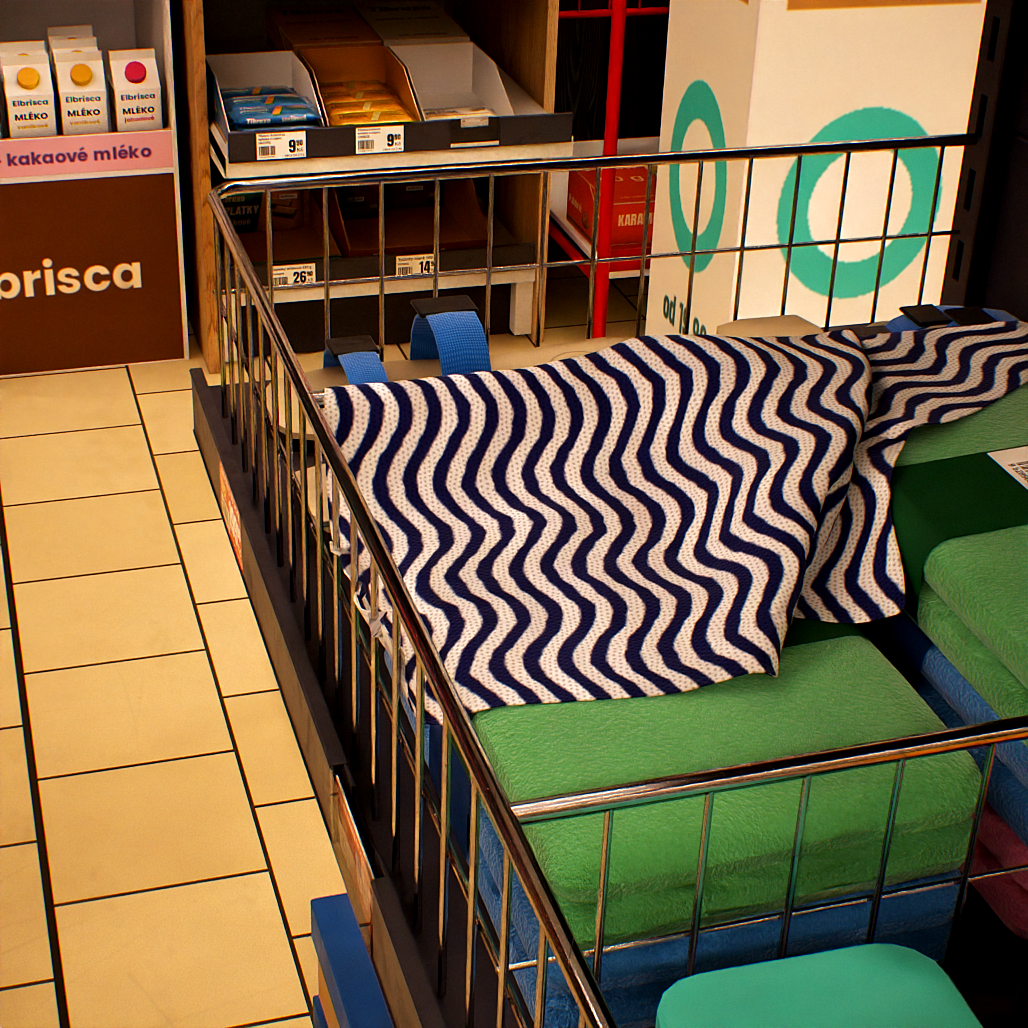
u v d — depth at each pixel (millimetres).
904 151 2458
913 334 877
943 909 664
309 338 2923
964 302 1217
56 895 1790
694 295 2611
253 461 975
